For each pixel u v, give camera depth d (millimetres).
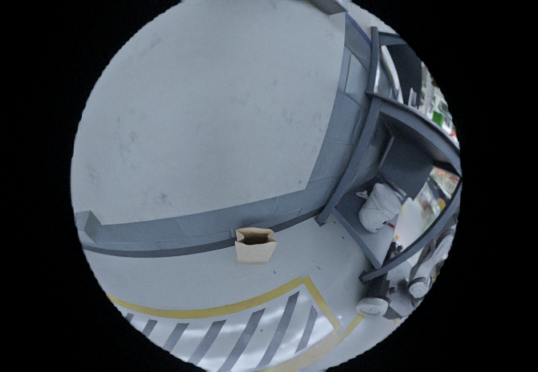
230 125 228
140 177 180
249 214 479
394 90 405
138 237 274
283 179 404
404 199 851
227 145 253
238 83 178
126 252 264
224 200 347
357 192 864
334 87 254
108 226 158
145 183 195
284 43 141
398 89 405
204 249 517
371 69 234
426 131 127
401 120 230
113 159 112
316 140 359
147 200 218
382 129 640
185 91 143
